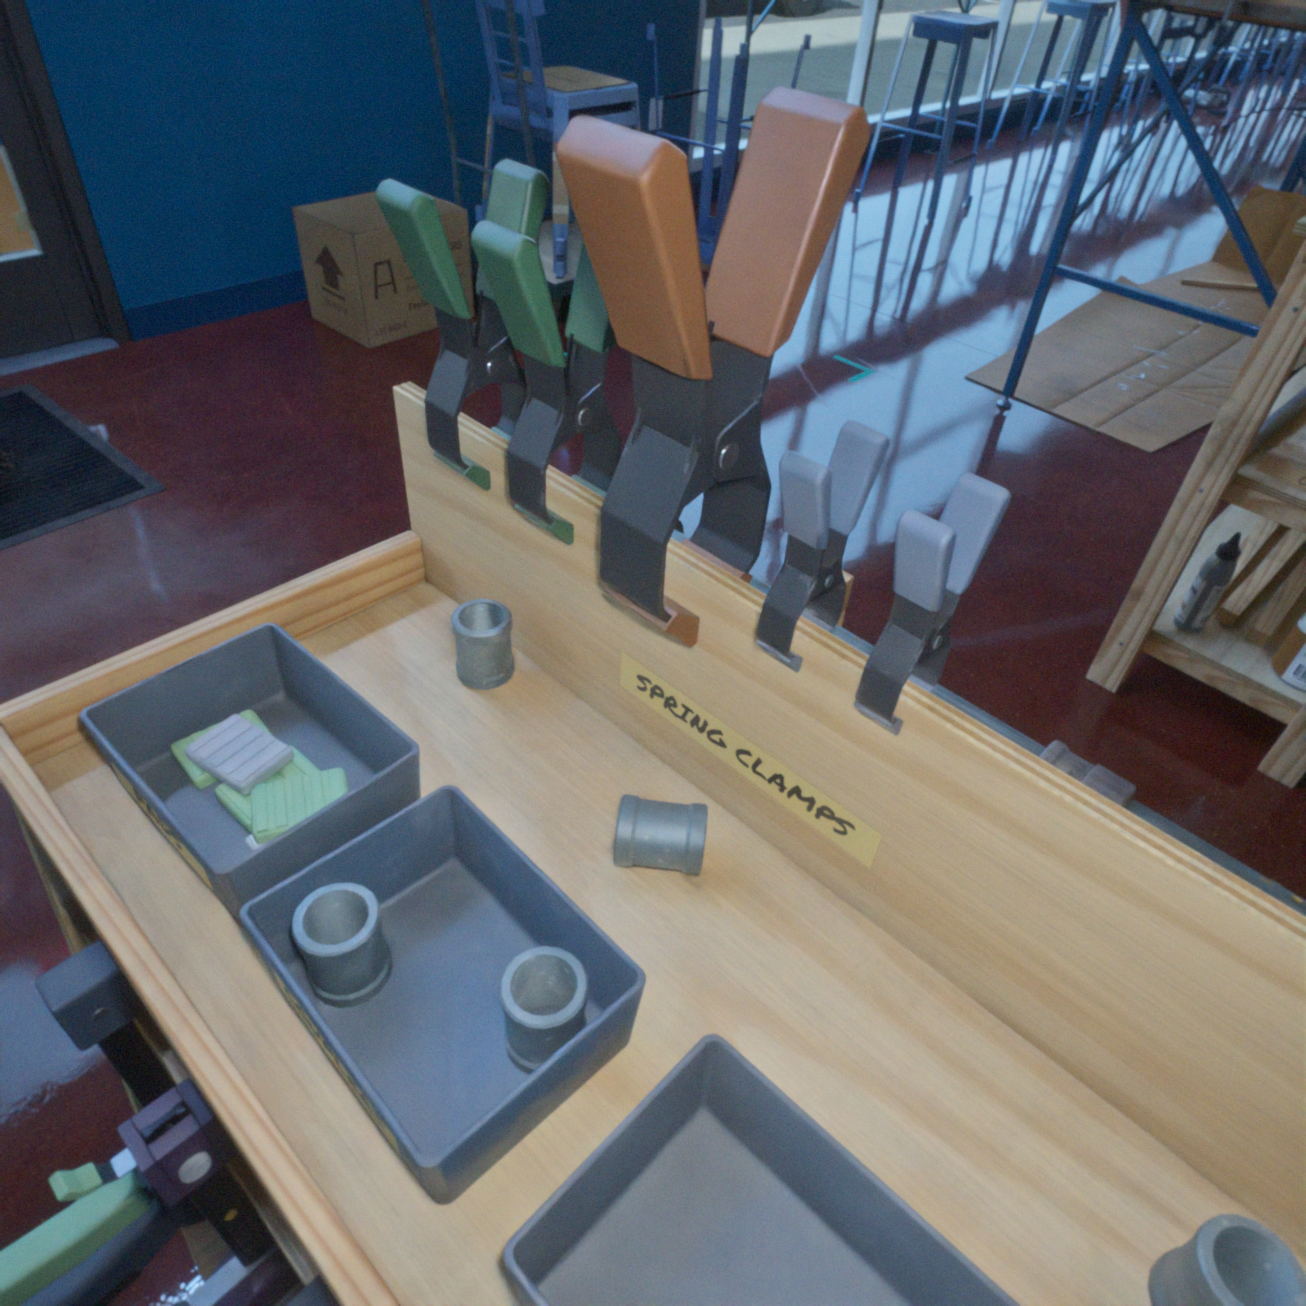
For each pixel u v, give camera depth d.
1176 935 0.313
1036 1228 0.337
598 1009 0.384
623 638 0.469
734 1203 0.333
